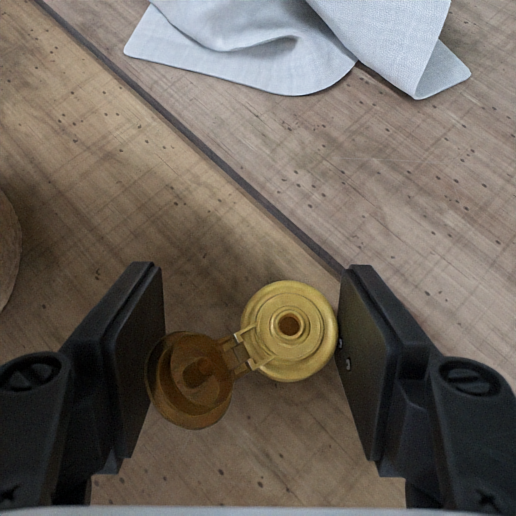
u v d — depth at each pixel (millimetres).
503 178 136
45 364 67
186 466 109
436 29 132
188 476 108
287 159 142
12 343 122
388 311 78
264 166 141
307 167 140
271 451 109
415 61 136
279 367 102
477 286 123
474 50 156
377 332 75
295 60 148
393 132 144
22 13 173
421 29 133
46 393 58
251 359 101
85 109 153
